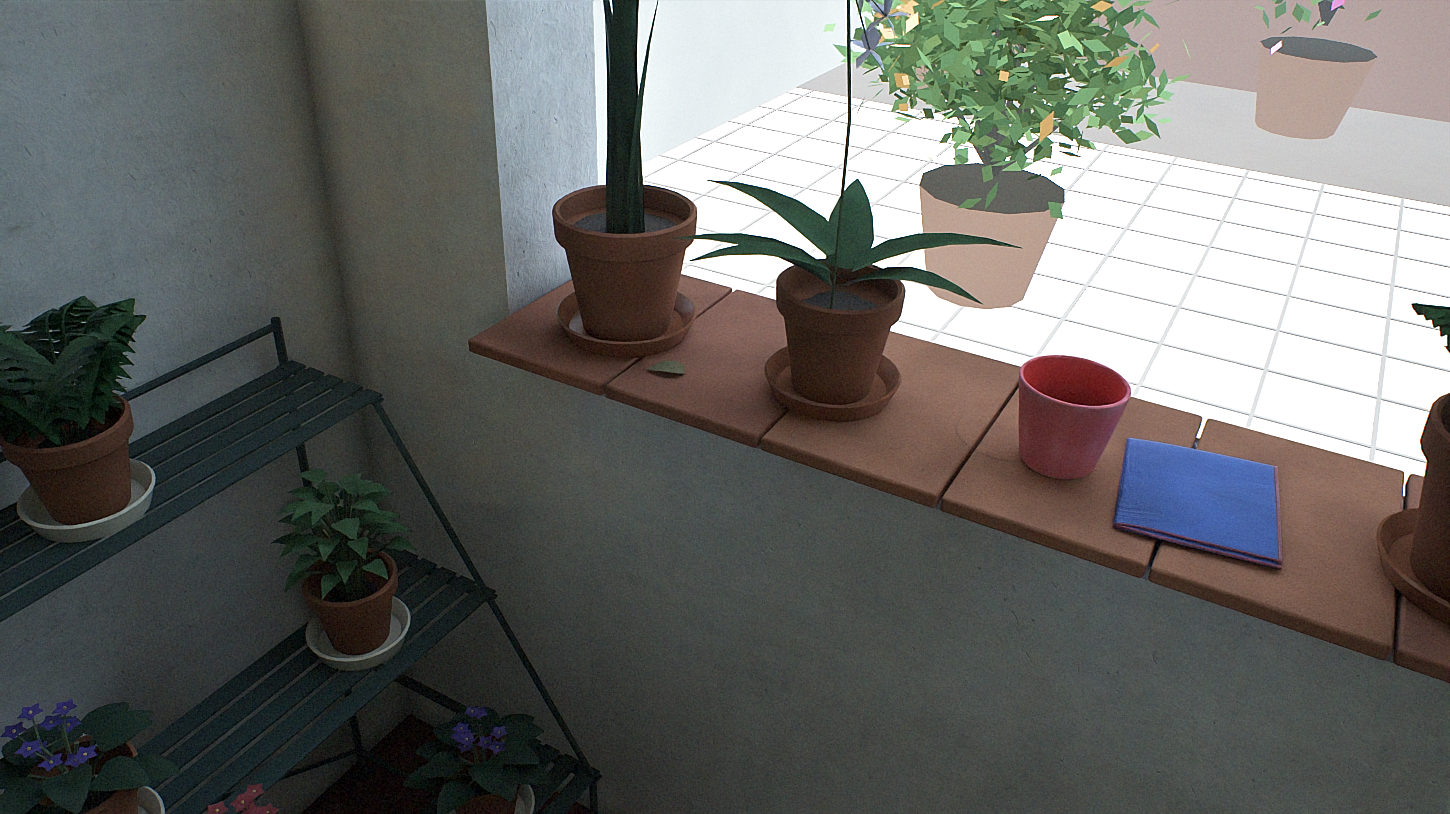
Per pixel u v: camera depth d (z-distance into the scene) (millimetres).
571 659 1669
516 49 1282
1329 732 1088
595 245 1240
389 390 1606
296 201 1444
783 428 1194
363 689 1306
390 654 1344
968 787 1368
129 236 1252
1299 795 1136
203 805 1160
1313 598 981
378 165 1413
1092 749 1245
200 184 1313
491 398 1500
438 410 1569
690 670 1540
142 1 1189
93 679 1377
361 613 1291
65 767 1047
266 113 1366
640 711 1639
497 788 1341
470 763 1383
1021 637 1227
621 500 1458
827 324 1149
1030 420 1108
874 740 1416
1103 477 1133
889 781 1435
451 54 1273
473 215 1367
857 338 1166
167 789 1176
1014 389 1296
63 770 1046
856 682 1387
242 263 1397
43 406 1121
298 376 1431
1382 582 1003
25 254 1155
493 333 1360
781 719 1488
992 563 1203
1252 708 1120
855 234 1222
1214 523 1059
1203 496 1097
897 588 1286
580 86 1409
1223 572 1008
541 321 1392
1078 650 1196
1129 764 1228
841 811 1509
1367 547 1046
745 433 1187
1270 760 1135
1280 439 1207
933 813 1420
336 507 1295
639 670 1597
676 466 1380
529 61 1308
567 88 1386
